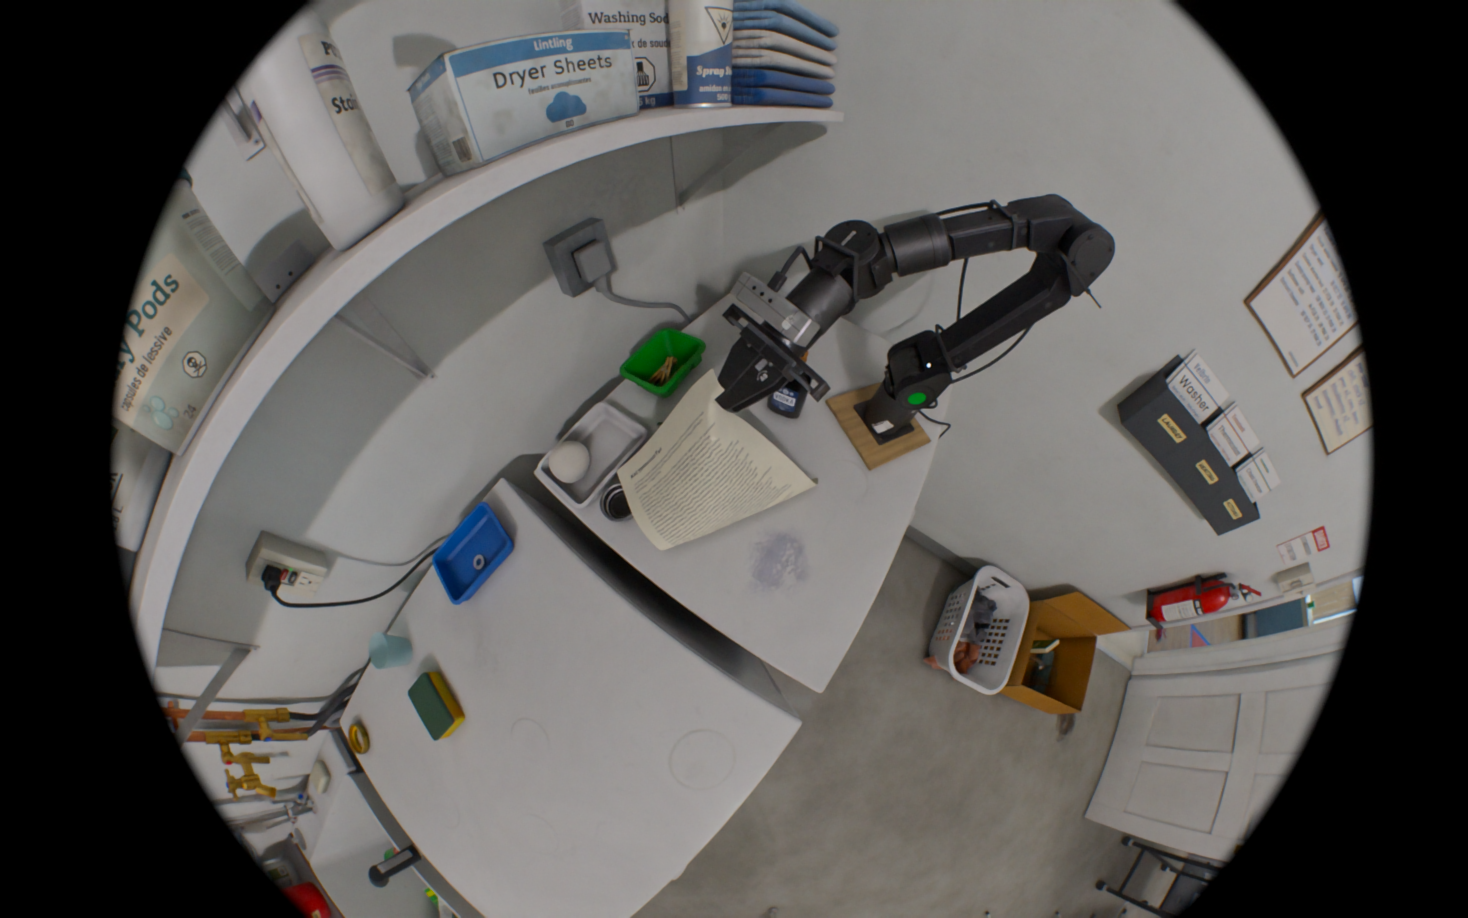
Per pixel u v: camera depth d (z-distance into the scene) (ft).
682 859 0.733
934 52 0.657
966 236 0.714
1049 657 3.280
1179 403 0.852
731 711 1.097
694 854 0.752
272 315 0.204
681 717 1.074
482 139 0.353
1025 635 2.984
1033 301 0.818
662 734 1.032
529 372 1.650
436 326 1.008
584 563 1.372
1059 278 0.695
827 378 1.931
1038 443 2.036
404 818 0.518
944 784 2.680
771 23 0.514
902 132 1.121
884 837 2.356
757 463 1.283
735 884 2.048
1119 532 1.840
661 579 1.352
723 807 0.880
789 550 1.433
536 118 0.411
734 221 2.257
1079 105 0.448
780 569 1.393
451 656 1.064
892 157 1.275
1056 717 2.895
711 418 1.139
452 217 0.347
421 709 0.826
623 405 1.785
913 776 2.805
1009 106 0.682
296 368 0.488
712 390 1.116
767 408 1.802
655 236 1.859
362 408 0.827
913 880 1.879
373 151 0.195
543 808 0.782
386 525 1.118
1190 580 1.298
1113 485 1.676
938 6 0.433
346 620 0.923
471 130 0.320
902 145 1.185
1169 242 0.544
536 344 1.590
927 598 4.044
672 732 1.040
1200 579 1.150
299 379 0.513
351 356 0.698
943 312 1.880
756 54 0.630
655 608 1.662
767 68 0.722
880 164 1.349
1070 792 2.094
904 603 4.021
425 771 0.722
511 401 1.633
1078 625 2.871
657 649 1.208
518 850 0.629
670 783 0.925
